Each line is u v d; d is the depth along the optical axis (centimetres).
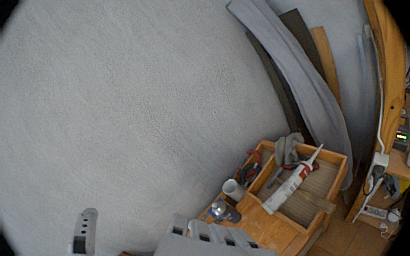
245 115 73.9
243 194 63.6
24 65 25.6
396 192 27.8
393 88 11.3
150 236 62.4
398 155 18.5
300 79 56.2
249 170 75.2
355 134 71.0
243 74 68.8
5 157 24.8
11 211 24.5
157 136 56.3
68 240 41.5
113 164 50.2
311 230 30.2
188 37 53.8
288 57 54.4
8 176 25.6
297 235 35.0
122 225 54.7
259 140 81.9
